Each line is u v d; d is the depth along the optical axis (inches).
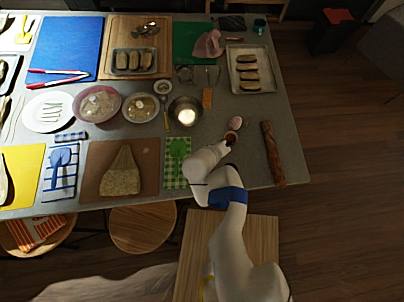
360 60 107.46
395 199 78.56
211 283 25.31
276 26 110.41
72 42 45.65
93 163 36.09
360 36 115.35
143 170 36.63
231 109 44.12
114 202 34.12
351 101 95.57
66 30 46.79
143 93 40.48
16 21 46.53
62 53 44.17
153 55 46.38
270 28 109.21
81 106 38.20
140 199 34.78
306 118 88.76
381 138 89.17
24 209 32.18
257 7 109.97
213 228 40.56
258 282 17.21
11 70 41.54
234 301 16.52
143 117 39.07
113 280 58.43
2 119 37.09
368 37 87.67
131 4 94.43
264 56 51.41
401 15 81.79
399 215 76.19
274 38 106.49
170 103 40.07
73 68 43.00
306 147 83.07
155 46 47.65
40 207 32.55
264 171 39.39
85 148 37.12
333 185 77.88
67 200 33.41
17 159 34.86
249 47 51.71
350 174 80.56
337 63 104.56
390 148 87.64
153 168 36.98
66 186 33.82
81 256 59.79
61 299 55.43
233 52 50.72
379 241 71.55
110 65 43.15
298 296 62.18
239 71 48.51
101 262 59.78
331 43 99.49
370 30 85.82
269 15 109.76
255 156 40.42
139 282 58.98
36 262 57.99
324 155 82.57
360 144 86.68
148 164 37.16
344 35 96.36
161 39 48.73
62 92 40.20
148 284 59.02
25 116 37.44
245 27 54.32
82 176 35.15
